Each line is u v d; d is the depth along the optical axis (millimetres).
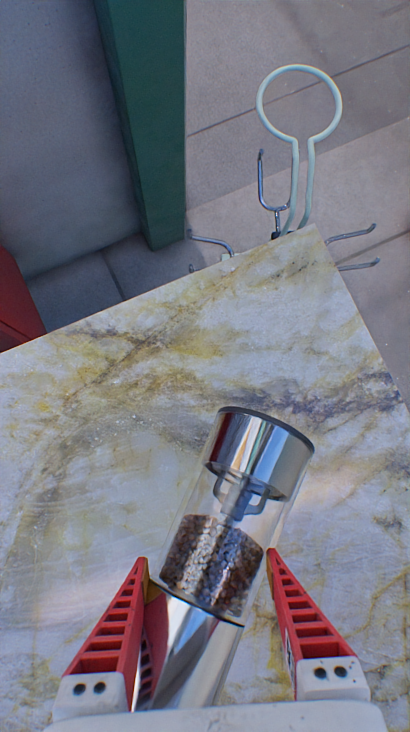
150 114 731
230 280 409
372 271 1267
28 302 1015
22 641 361
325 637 181
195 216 1270
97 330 398
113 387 391
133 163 870
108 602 367
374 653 369
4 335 754
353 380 400
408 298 1260
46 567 369
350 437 393
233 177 1290
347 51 1361
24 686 356
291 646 181
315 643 179
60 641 362
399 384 1225
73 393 389
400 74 1357
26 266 1157
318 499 385
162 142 812
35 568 369
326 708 148
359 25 1375
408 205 1299
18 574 367
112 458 383
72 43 633
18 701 355
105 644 187
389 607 375
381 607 375
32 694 356
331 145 1316
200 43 1346
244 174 1293
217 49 1345
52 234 1071
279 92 1333
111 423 387
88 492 378
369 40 1369
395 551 381
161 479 382
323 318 407
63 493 378
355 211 1290
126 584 221
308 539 380
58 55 641
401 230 1287
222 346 400
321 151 1312
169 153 853
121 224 1173
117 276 1237
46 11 575
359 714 146
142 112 718
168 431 388
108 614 202
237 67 1339
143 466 383
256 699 361
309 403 396
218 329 402
